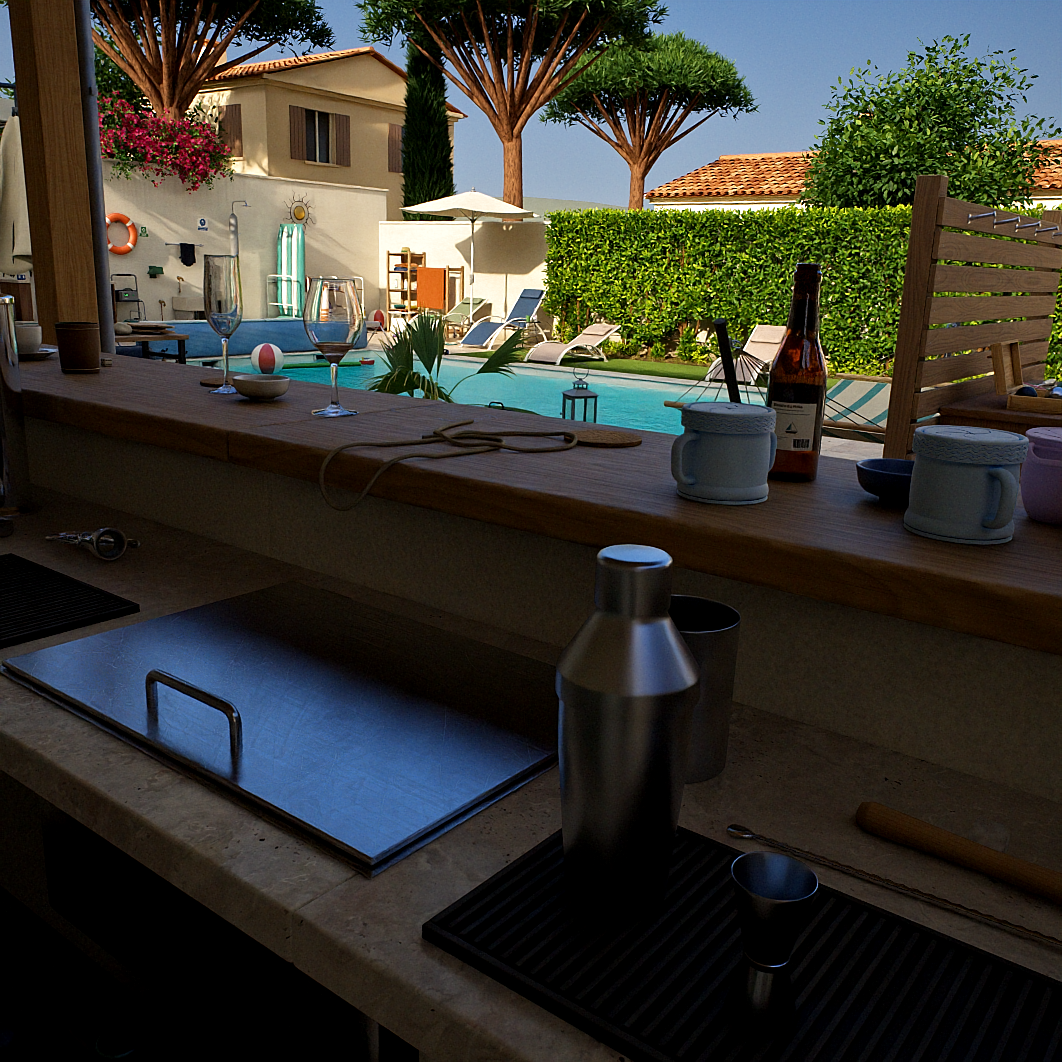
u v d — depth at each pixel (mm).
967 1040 534
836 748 866
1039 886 654
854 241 13827
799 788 796
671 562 580
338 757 801
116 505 1594
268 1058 814
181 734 831
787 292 14269
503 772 786
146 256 15668
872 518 922
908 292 3332
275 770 778
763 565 847
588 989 554
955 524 845
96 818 766
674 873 664
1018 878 663
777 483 1063
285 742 823
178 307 16036
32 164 3216
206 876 680
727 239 14485
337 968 604
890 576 781
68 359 1800
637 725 569
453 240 18228
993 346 3512
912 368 3368
